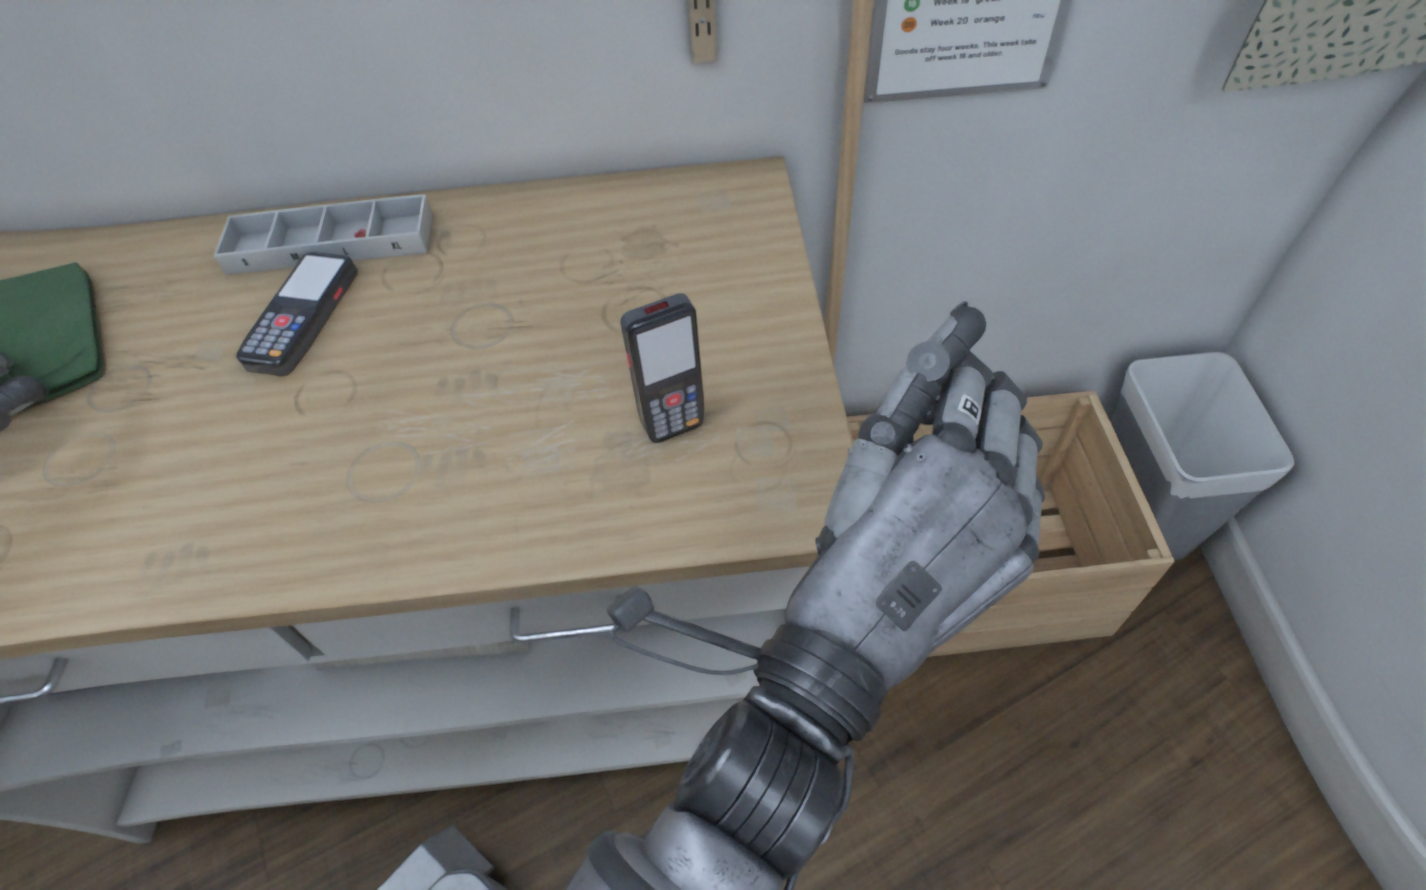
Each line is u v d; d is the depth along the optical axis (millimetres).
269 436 888
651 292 992
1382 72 1132
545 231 1063
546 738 1438
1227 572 1623
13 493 858
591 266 1022
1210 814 1413
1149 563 1364
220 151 1042
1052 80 1086
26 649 773
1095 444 1563
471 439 875
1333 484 1339
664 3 957
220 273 1042
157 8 903
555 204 1093
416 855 1267
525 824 1450
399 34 951
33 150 1022
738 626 1244
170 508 839
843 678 541
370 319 983
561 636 860
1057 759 1478
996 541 577
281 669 1232
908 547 564
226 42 936
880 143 1138
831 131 1115
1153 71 1088
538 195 1105
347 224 1081
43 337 959
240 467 865
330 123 1030
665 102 1056
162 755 1164
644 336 731
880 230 1261
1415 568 1210
